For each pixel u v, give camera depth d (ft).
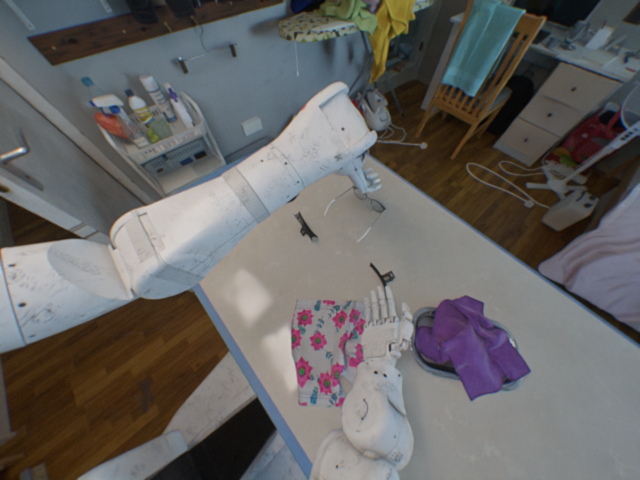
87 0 2.723
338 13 3.823
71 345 3.984
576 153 5.632
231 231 0.906
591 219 5.447
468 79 4.960
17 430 3.387
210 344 4.014
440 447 1.435
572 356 1.701
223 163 4.523
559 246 5.064
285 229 2.257
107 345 3.990
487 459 1.407
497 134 6.906
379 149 6.667
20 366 3.812
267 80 4.920
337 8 3.846
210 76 4.147
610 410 1.534
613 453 1.421
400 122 7.344
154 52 3.432
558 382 1.616
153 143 3.574
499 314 1.854
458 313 1.782
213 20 3.593
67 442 3.325
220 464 1.425
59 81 3.001
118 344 4.000
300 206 2.404
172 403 3.579
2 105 2.270
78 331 4.101
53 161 2.436
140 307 4.327
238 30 3.957
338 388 1.514
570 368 1.660
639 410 1.533
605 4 4.800
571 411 1.531
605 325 1.814
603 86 4.431
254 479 2.282
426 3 4.735
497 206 5.627
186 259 0.822
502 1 5.666
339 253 2.127
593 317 1.846
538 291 1.954
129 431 3.399
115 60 3.216
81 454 3.260
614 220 3.483
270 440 1.981
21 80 2.772
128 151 3.514
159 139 3.667
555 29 5.397
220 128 4.942
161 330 4.123
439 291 1.949
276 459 2.359
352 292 1.940
